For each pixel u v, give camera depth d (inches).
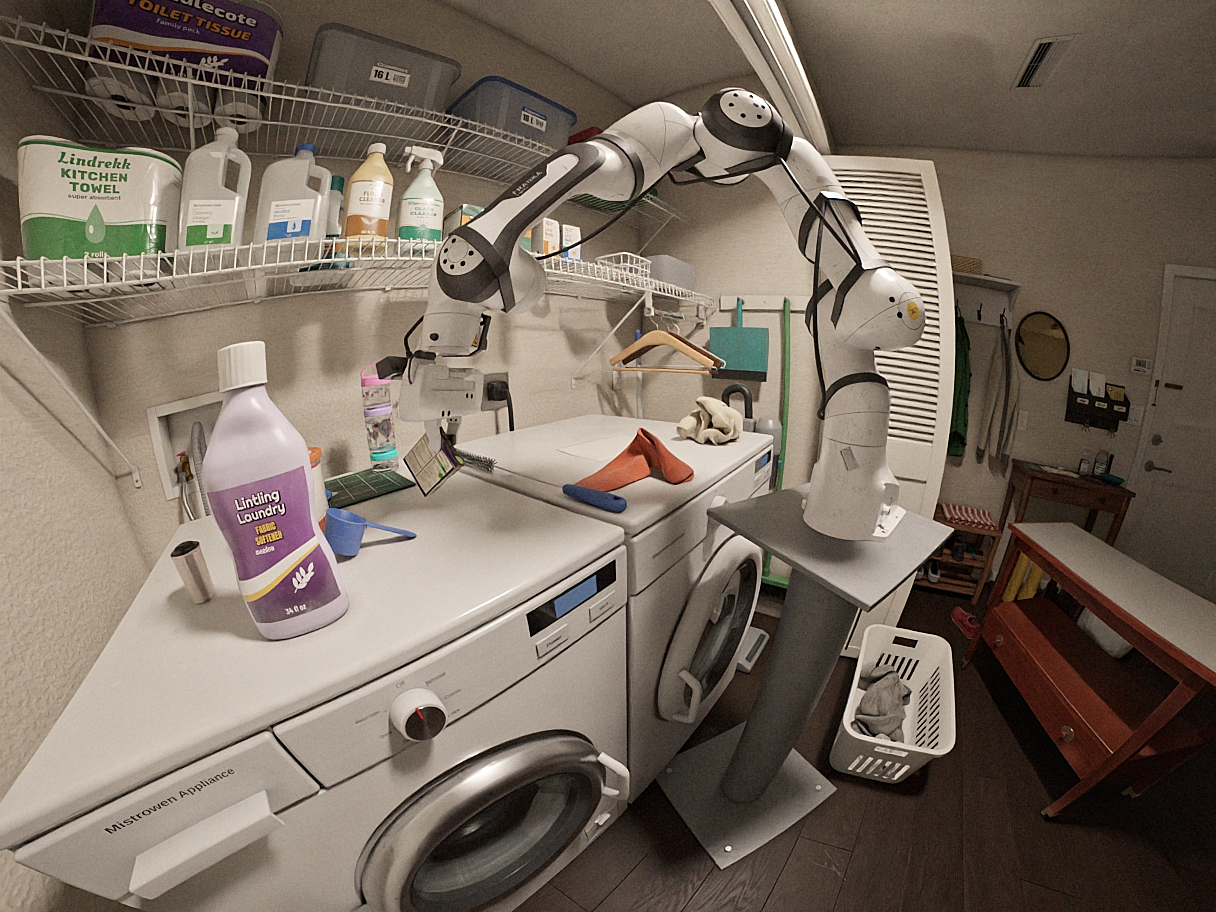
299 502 9.24
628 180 15.32
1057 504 42.78
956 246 48.41
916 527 19.35
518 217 13.61
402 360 18.78
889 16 16.63
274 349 23.76
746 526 22.03
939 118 32.00
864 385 17.61
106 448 10.37
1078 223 25.31
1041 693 18.81
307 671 7.68
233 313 19.08
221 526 7.00
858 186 35.31
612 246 59.33
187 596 8.57
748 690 48.04
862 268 14.15
